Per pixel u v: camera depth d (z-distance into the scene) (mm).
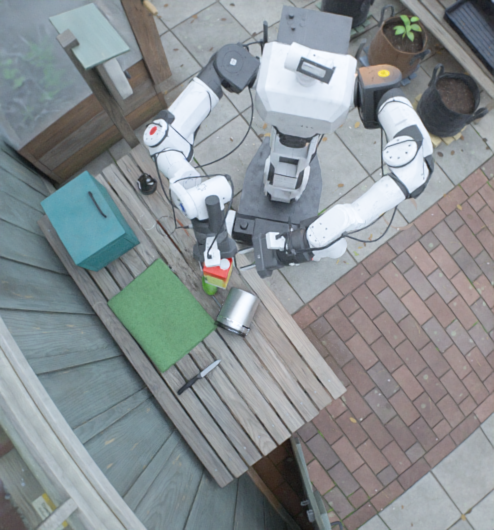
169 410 1520
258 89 1062
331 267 2395
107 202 1440
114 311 1550
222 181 935
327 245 947
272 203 2264
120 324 1558
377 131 2496
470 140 2494
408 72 2324
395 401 2304
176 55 2557
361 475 2254
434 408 2298
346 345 2342
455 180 2461
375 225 2425
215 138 2487
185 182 990
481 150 2487
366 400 2304
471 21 2319
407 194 922
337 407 2299
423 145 922
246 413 1520
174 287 1571
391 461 2263
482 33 2312
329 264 2397
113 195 1618
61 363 1095
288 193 2063
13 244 1328
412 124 928
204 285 1522
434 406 2299
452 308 2367
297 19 1039
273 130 1459
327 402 1525
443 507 2226
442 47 2579
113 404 1242
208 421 1516
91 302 1567
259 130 2495
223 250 1068
